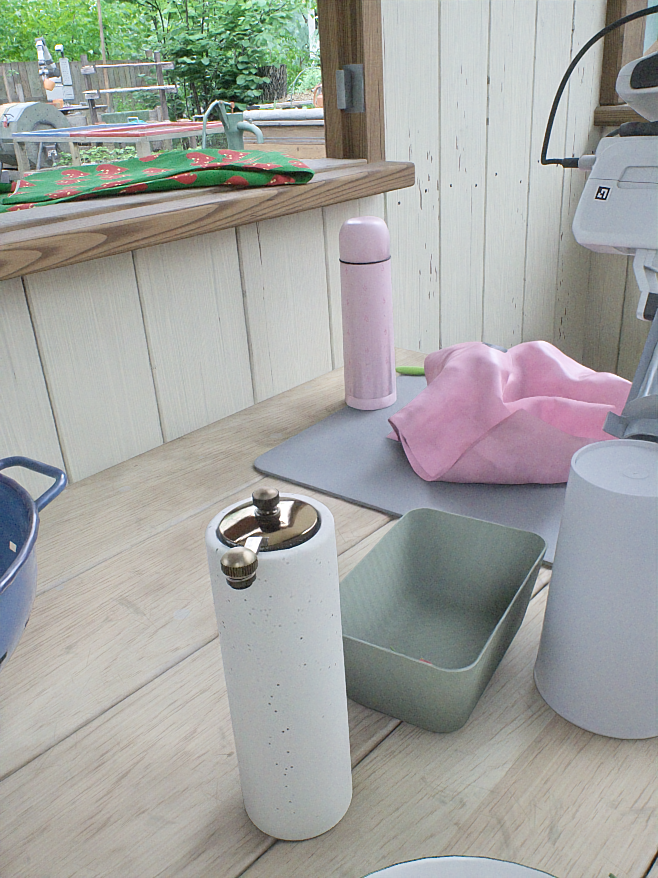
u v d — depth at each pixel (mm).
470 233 1105
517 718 427
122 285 713
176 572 576
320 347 932
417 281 1041
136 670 482
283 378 899
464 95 1017
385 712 428
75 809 391
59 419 700
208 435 796
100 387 723
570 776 390
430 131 984
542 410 696
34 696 467
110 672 482
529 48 1099
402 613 506
